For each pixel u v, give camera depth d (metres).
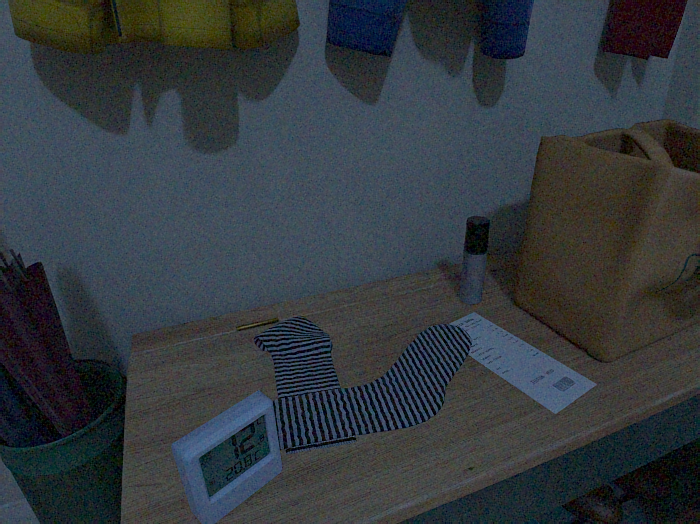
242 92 0.588
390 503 0.397
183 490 0.413
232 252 0.673
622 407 0.486
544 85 0.749
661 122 0.658
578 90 0.779
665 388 0.509
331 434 0.464
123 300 0.643
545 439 0.453
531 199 0.599
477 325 0.632
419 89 0.674
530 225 0.606
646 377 0.526
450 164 0.747
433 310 0.672
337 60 0.614
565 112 0.788
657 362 0.549
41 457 0.495
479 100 0.717
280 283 0.724
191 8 0.411
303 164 0.657
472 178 0.774
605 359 0.545
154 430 0.479
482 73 0.700
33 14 0.414
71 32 0.412
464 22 0.655
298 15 0.552
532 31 0.700
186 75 0.556
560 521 0.783
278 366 0.563
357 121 0.660
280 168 0.647
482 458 0.436
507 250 0.872
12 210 0.545
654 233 0.476
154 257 0.634
